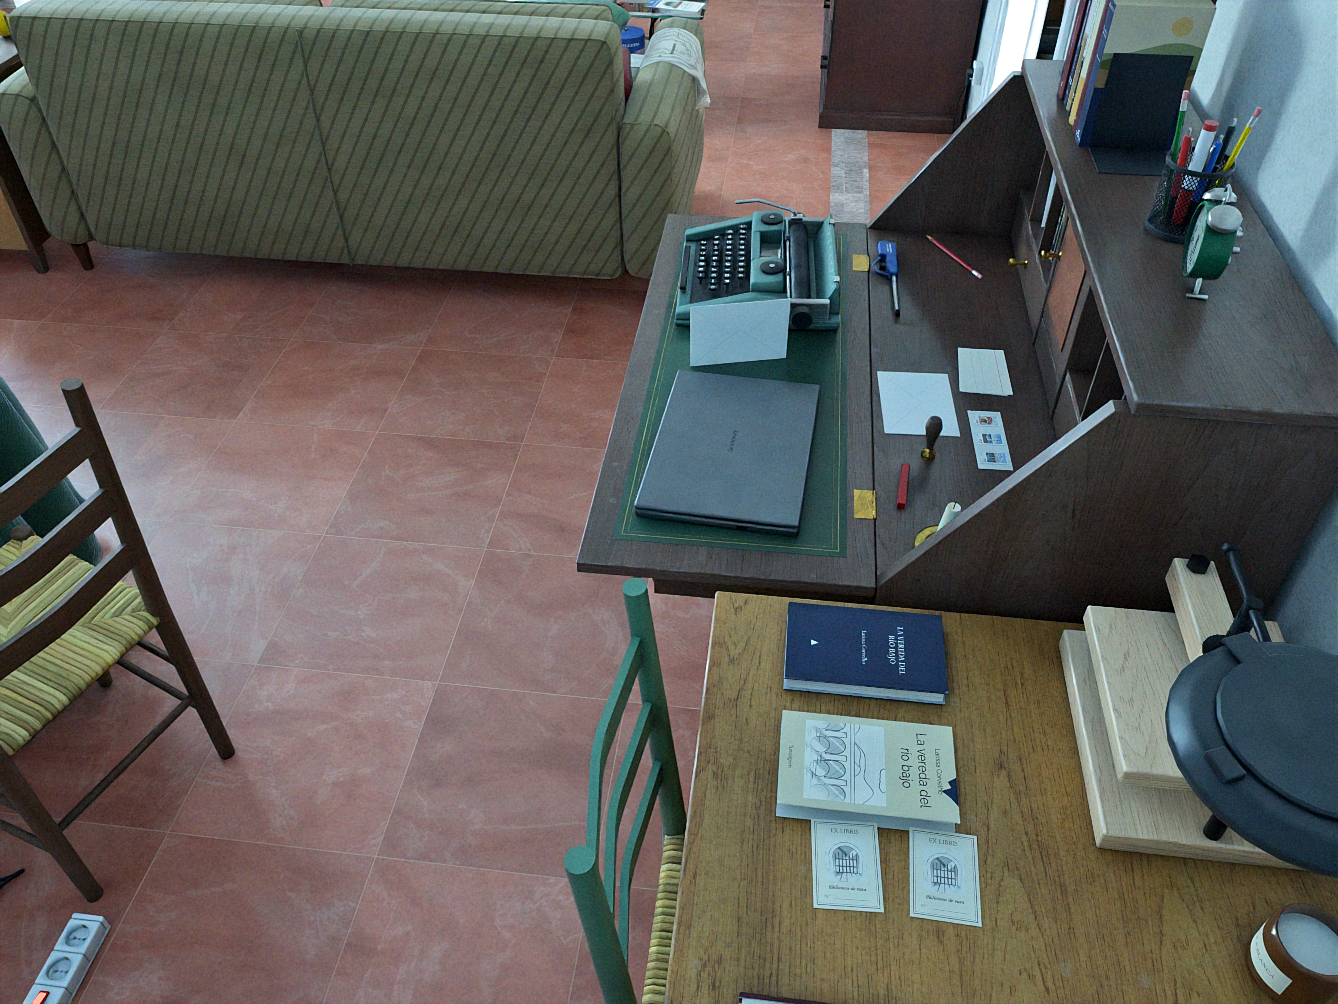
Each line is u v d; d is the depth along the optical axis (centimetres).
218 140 304.3
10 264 351.8
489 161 298.3
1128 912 106.2
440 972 178.1
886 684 124.3
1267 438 115.9
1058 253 168.1
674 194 301.6
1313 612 125.6
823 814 114.4
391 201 310.7
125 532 165.3
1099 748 116.9
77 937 180.2
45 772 207.3
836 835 112.4
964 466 156.8
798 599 137.5
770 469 152.7
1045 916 105.9
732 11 533.3
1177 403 113.8
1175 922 105.4
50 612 155.8
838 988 100.8
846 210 376.8
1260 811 69.7
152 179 316.1
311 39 282.2
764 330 173.4
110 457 156.1
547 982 176.8
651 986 133.1
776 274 181.0
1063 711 124.3
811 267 185.1
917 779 114.6
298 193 312.7
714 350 174.7
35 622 154.4
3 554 189.3
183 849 195.0
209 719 200.3
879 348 179.5
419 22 279.3
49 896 188.4
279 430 286.0
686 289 191.2
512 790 203.8
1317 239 132.0
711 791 116.6
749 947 103.8
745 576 140.8
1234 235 123.0
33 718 163.8
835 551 143.9
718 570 141.6
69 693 167.9
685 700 219.3
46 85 300.7
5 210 331.4
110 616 179.6
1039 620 134.7
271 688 222.1
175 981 177.2
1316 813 69.0
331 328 322.5
